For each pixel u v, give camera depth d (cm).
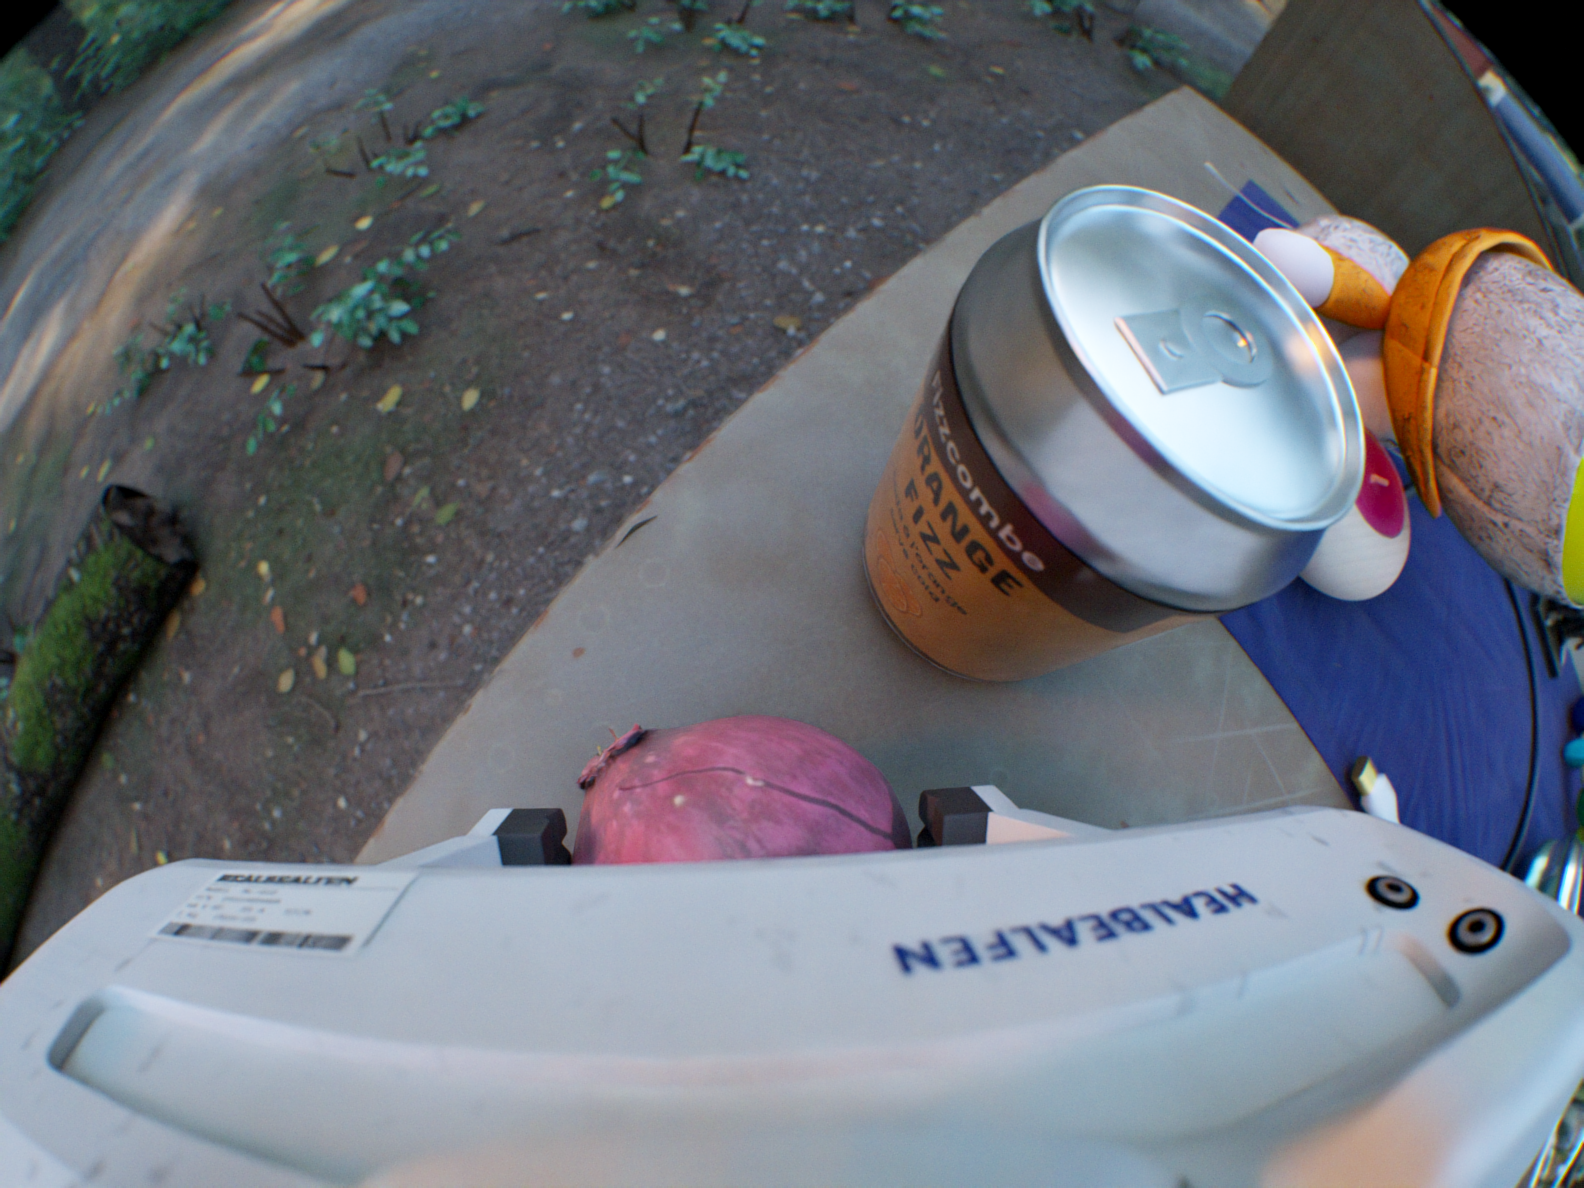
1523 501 6.9
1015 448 7.3
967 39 118.3
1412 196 15.1
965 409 7.9
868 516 15.7
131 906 6.3
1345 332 12.7
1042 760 17.8
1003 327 6.7
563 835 13.0
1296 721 17.8
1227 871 6.6
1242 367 5.9
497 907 7.0
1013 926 6.2
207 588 115.6
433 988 5.5
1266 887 6.1
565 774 18.0
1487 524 8.7
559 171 117.2
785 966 5.9
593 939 6.4
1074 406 6.3
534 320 116.0
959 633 13.3
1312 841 6.9
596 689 18.0
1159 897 6.3
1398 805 17.5
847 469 18.1
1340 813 7.4
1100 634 9.9
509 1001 5.4
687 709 18.0
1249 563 6.6
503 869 8.1
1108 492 6.7
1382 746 17.6
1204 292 6.1
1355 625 17.7
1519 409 5.7
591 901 7.2
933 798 12.5
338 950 6.0
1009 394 7.0
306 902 6.9
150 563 97.4
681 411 115.1
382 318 105.0
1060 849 7.7
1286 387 6.1
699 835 11.1
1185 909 6.0
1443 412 8.5
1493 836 17.3
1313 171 21.5
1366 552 13.8
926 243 115.5
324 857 113.6
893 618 15.9
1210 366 6.0
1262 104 19.6
